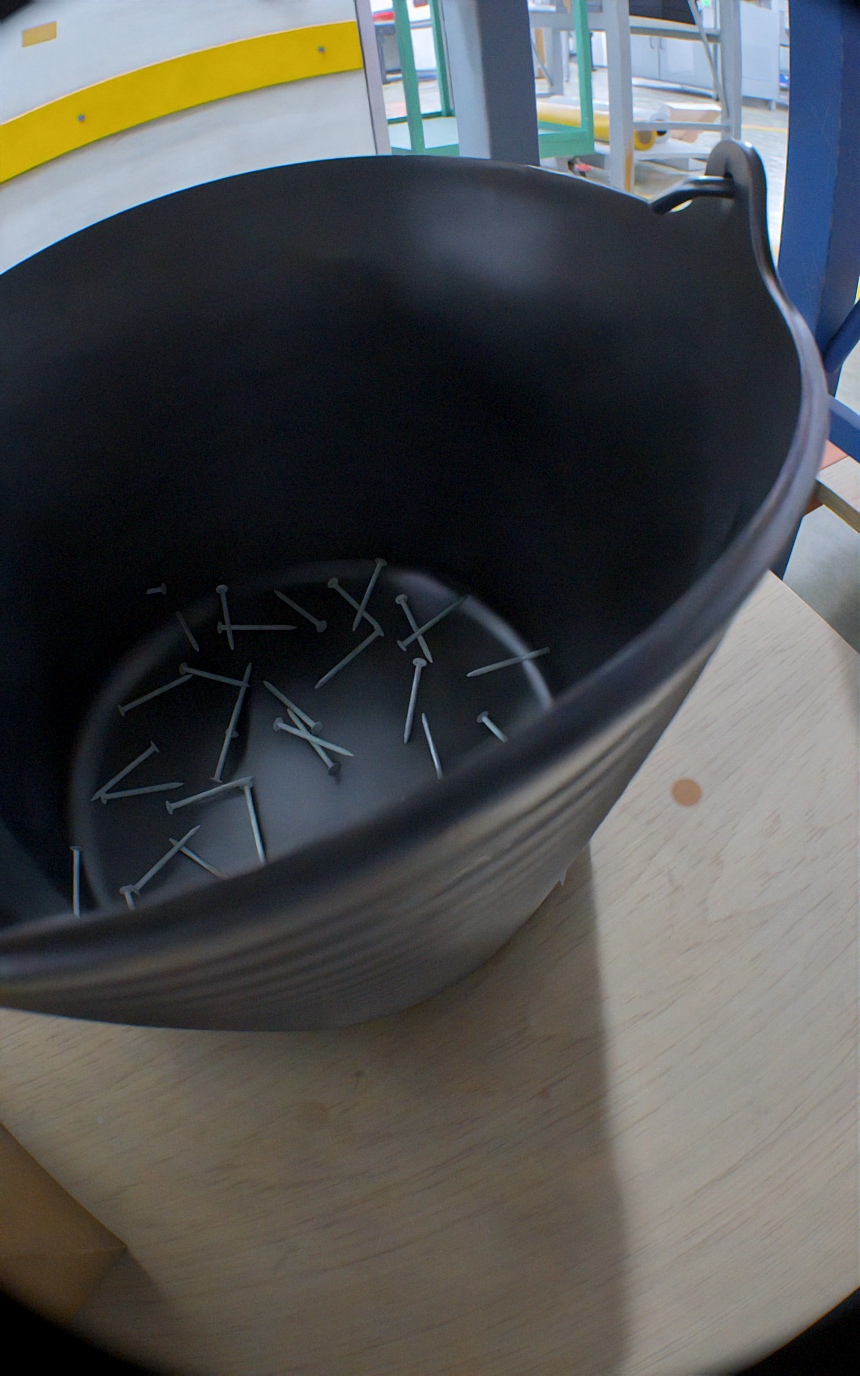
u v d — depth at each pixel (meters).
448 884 0.083
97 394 0.294
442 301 0.276
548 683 0.334
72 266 0.252
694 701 0.329
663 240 0.182
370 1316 0.167
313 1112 0.227
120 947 0.052
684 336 0.186
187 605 0.384
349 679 0.351
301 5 0.815
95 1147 0.212
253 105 0.947
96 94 0.768
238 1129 0.222
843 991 0.230
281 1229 0.193
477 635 0.361
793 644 0.344
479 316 0.271
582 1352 0.149
